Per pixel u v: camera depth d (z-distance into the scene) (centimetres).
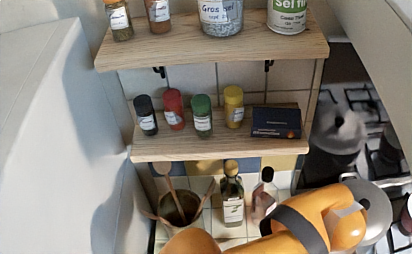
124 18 52.1
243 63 69.3
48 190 44.9
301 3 48.1
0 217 32.1
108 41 56.1
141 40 55.0
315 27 53.4
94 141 64.9
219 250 51.6
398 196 101.8
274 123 68.7
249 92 75.7
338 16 52.2
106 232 66.9
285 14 49.5
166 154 70.1
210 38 53.3
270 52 50.4
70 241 49.8
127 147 92.4
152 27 54.9
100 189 66.1
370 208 81.2
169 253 52.9
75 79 57.0
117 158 78.7
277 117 69.7
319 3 59.0
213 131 73.1
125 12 51.6
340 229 49.1
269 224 52.1
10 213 34.4
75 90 56.9
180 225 100.6
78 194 55.3
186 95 76.9
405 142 32.7
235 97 66.0
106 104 73.1
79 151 57.3
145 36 55.7
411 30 28.5
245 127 73.0
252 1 59.7
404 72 31.8
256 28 54.3
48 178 45.3
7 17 60.7
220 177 100.7
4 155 36.3
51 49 51.4
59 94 50.6
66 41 53.3
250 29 54.2
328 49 49.4
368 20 40.1
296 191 102.8
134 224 88.5
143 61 52.1
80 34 59.2
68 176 52.1
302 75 71.2
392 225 94.7
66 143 52.3
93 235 59.8
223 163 96.1
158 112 78.7
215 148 69.9
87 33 65.1
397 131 34.8
